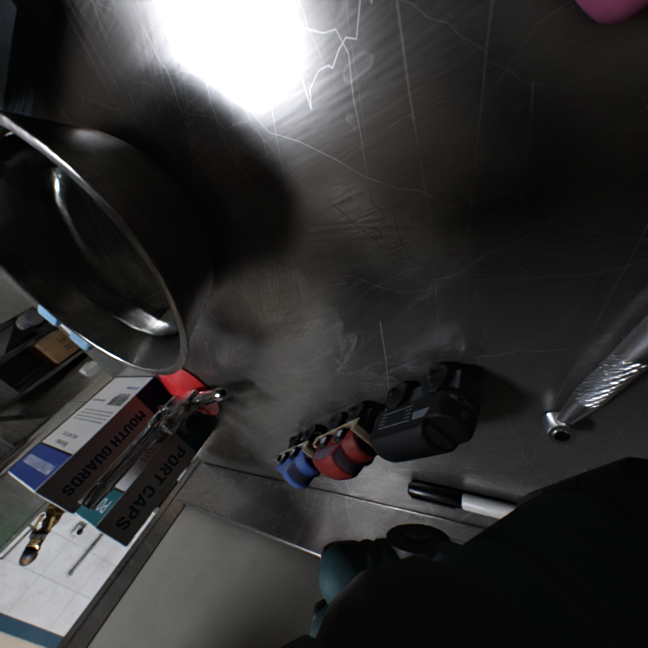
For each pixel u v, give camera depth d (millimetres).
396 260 151
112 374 463
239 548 412
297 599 330
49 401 1767
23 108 184
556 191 108
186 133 154
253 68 123
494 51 94
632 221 105
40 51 157
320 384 247
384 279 161
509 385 170
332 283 177
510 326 148
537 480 211
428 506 305
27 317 2055
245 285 209
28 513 1333
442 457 241
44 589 3170
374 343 193
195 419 266
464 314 154
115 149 146
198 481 536
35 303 403
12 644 2986
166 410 341
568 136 99
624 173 99
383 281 162
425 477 272
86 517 354
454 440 162
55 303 221
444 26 95
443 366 174
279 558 374
